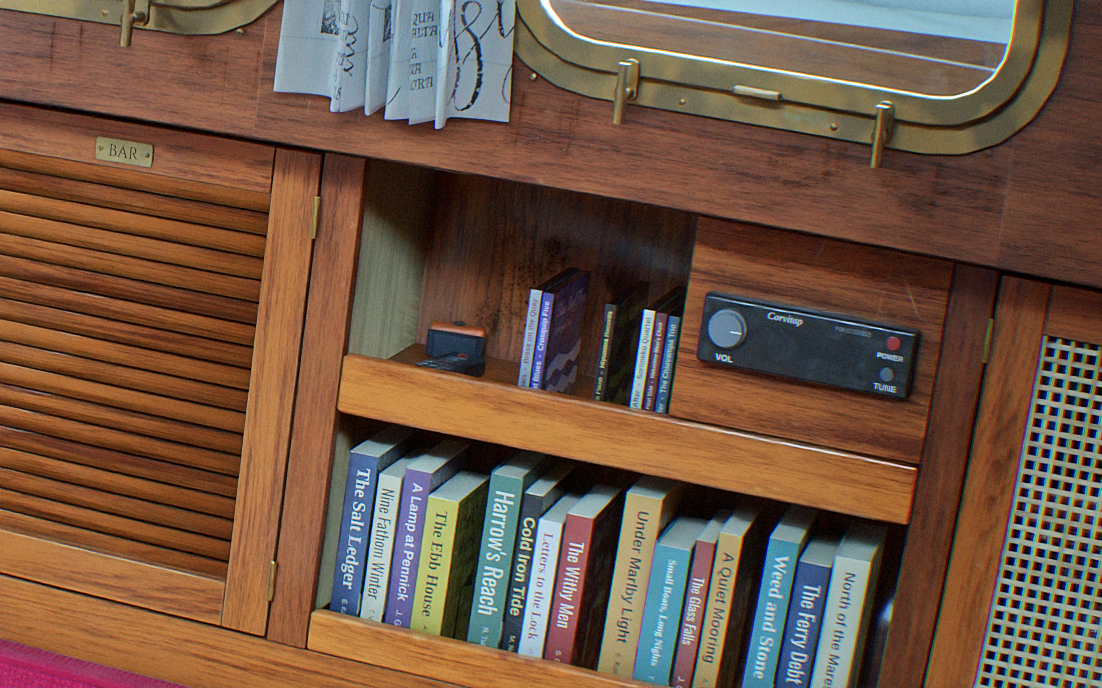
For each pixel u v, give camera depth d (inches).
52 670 90.93
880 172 73.00
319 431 87.25
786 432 80.30
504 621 87.30
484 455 96.49
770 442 80.50
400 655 87.31
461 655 86.35
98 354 90.70
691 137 75.31
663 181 75.91
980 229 71.98
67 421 91.41
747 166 74.72
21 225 91.00
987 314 76.82
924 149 72.08
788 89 73.04
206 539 89.91
